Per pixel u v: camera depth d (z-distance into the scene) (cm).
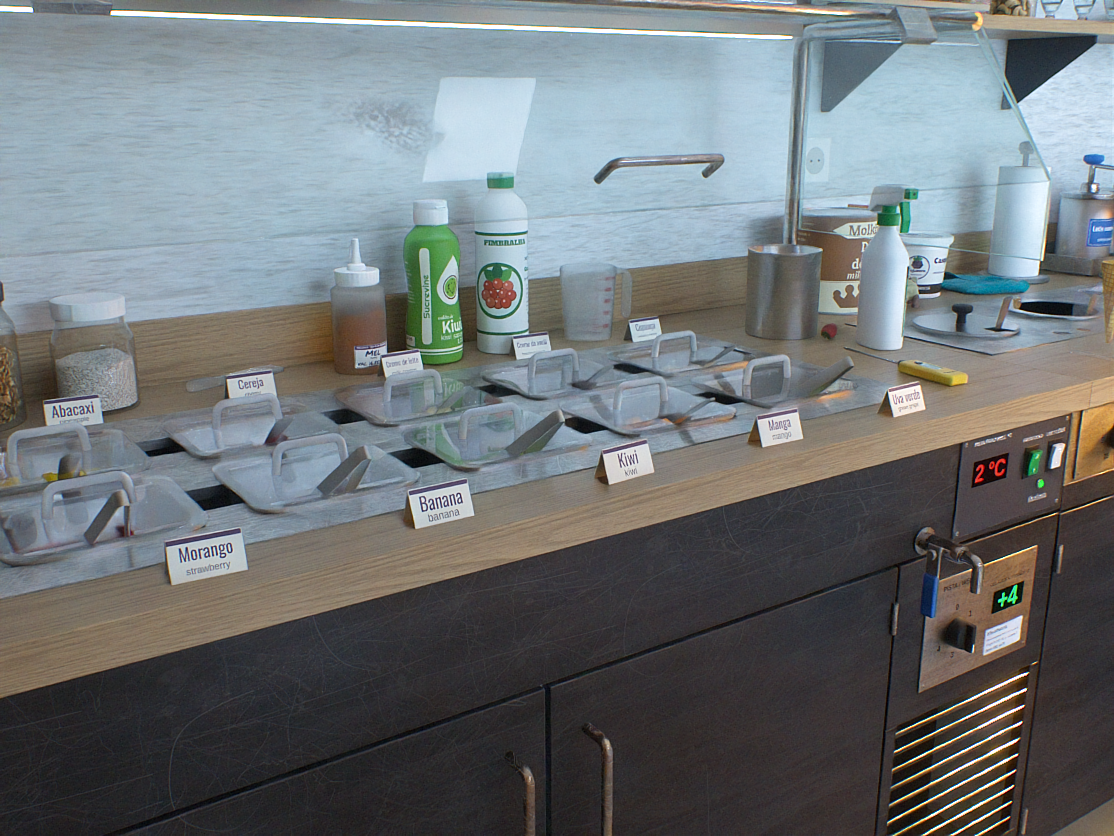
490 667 108.2
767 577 128.1
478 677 107.7
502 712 110.4
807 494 128.7
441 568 99.6
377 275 156.0
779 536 127.6
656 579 118.1
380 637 100.3
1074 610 169.6
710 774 130.4
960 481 144.6
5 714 83.2
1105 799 190.5
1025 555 157.6
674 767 126.6
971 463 145.1
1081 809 186.3
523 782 109.1
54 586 89.4
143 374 150.6
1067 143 258.3
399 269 170.0
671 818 128.3
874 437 129.7
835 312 199.5
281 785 98.0
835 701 140.9
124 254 147.1
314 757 99.3
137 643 85.4
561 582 110.8
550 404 141.6
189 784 93.0
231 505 116.0
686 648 123.2
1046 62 231.2
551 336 182.4
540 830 117.0
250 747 95.5
